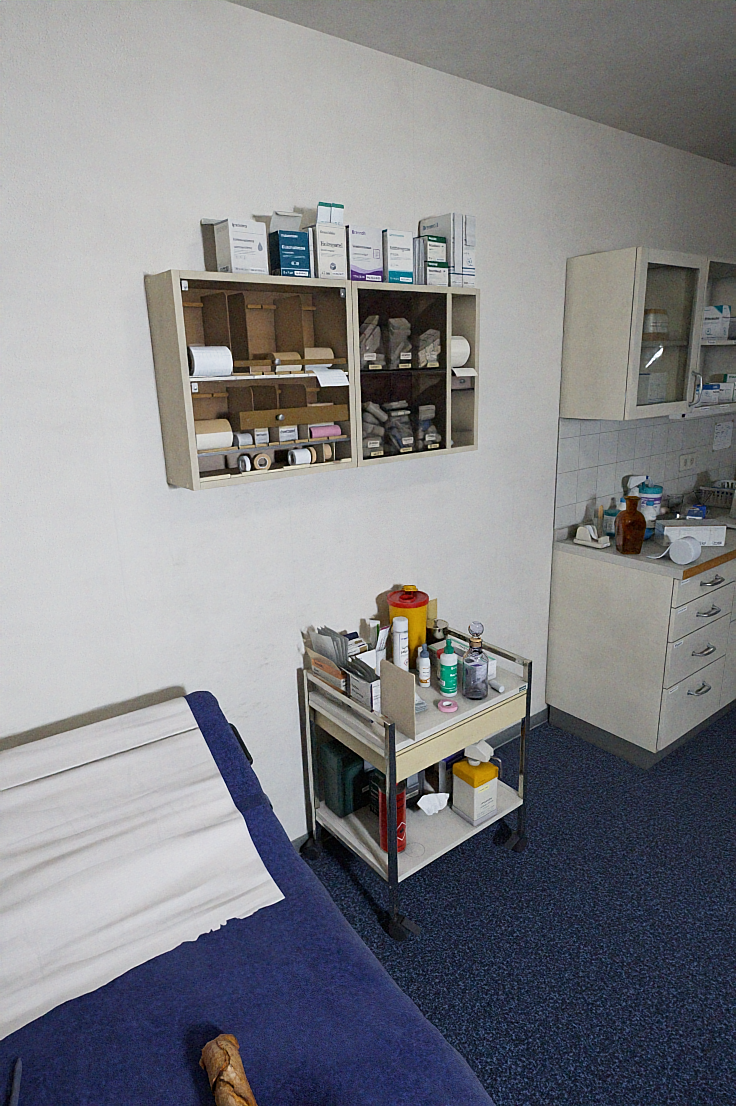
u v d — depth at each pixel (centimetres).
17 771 144.7
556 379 269.2
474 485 251.8
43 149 145.0
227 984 113.2
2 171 141.3
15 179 143.0
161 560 180.7
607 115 246.6
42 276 149.8
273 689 212.7
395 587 236.9
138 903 128.0
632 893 211.2
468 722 198.9
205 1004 109.7
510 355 249.7
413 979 184.0
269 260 182.6
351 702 191.2
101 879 128.5
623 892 211.7
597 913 204.0
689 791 259.7
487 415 248.5
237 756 159.5
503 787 232.3
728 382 309.9
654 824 242.0
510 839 228.3
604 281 247.2
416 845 205.6
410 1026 105.0
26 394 152.5
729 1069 158.3
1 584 157.3
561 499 286.3
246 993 111.5
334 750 216.5
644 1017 171.4
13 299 147.2
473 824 212.8
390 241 186.0
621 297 243.0
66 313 154.3
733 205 326.6
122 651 179.0
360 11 168.8
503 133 225.6
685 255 251.9
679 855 226.6
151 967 116.7
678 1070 158.4
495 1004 176.1
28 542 159.1
